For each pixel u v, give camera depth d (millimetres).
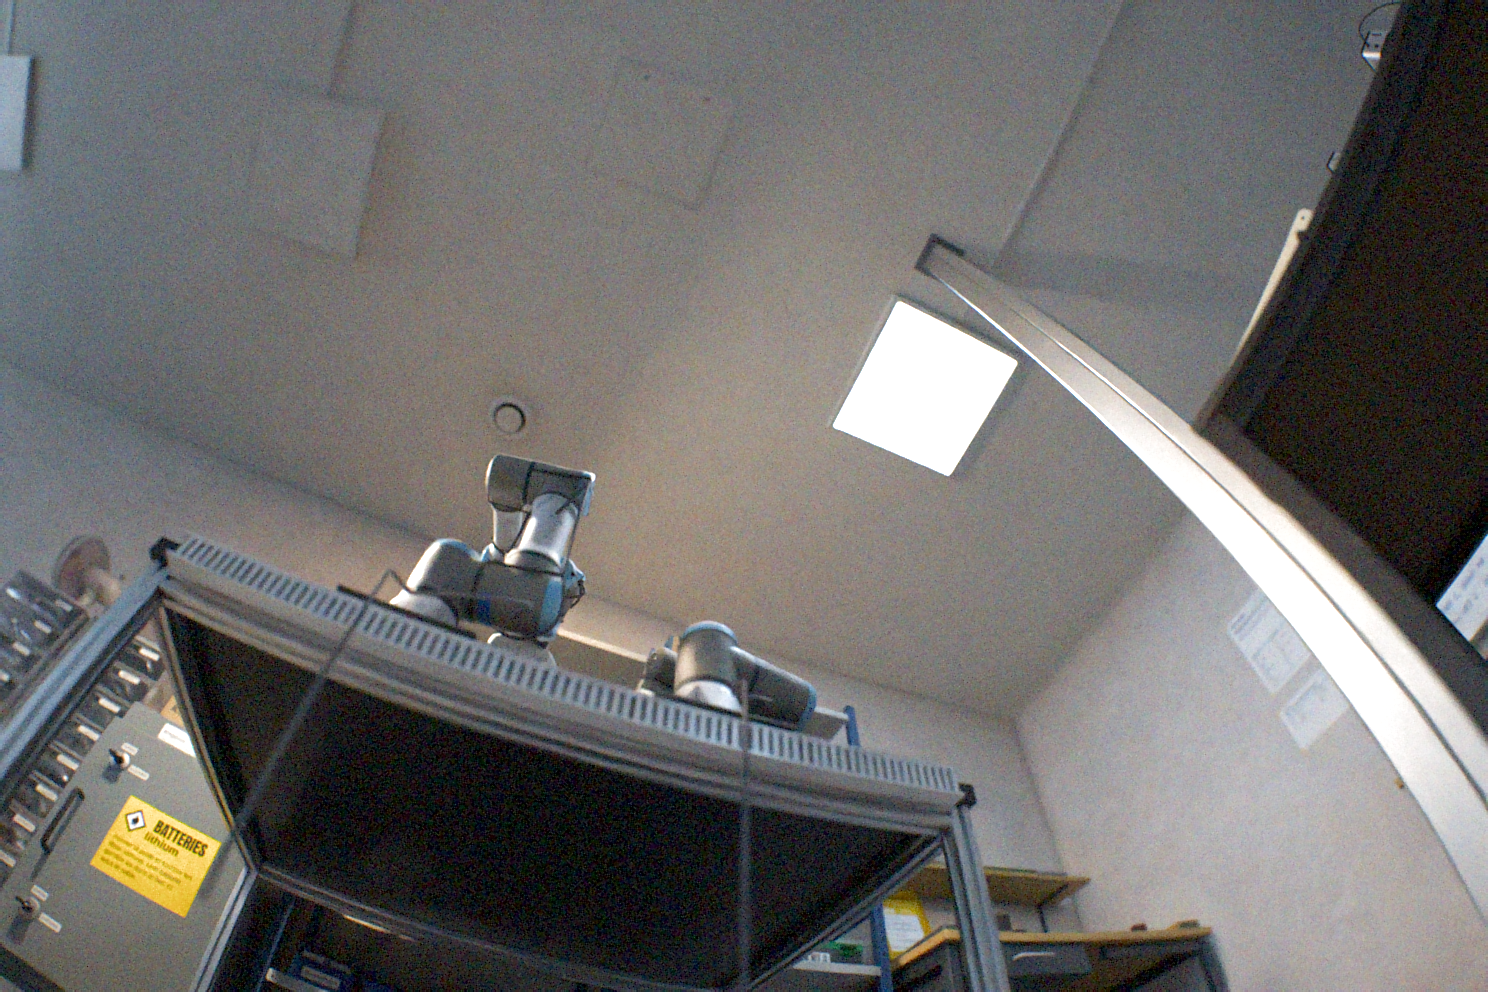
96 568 1688
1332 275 401
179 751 1183
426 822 860
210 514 2446
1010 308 1539
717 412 2602
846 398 2511
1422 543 594
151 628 1897
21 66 1553
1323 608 557
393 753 767
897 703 3296
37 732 394
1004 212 2117
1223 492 765
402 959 1494
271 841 980
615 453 2713
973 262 2228
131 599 562
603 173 2112
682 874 894
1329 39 1494
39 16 1461
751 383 2531
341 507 2860
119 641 531
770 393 2551
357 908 1058
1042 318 1377
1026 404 2520
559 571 932
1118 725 2741
